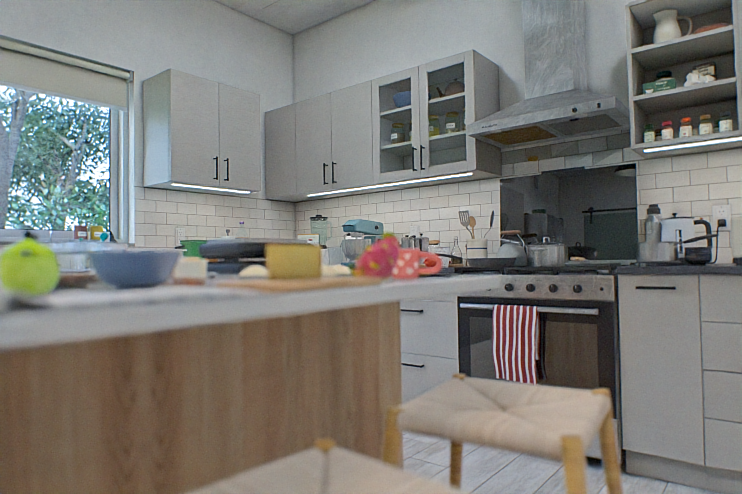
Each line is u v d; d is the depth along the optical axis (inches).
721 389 76.42
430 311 109.44
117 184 130.97
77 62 119.46
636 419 83.78
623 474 86.19
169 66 137.51
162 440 35.58
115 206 130.38
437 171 120.64
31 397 29.45
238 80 155.10
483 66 118.96
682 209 100.09
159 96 126.12
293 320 45.44
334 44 160.88
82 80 121.66
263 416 42.50
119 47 127.07
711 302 77.43
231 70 153.22
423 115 123.34
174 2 139.23
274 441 43.31
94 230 120.83
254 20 160.63
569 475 30.80
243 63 156.77
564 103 98.25
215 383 39.06
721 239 95.92
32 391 29.51
